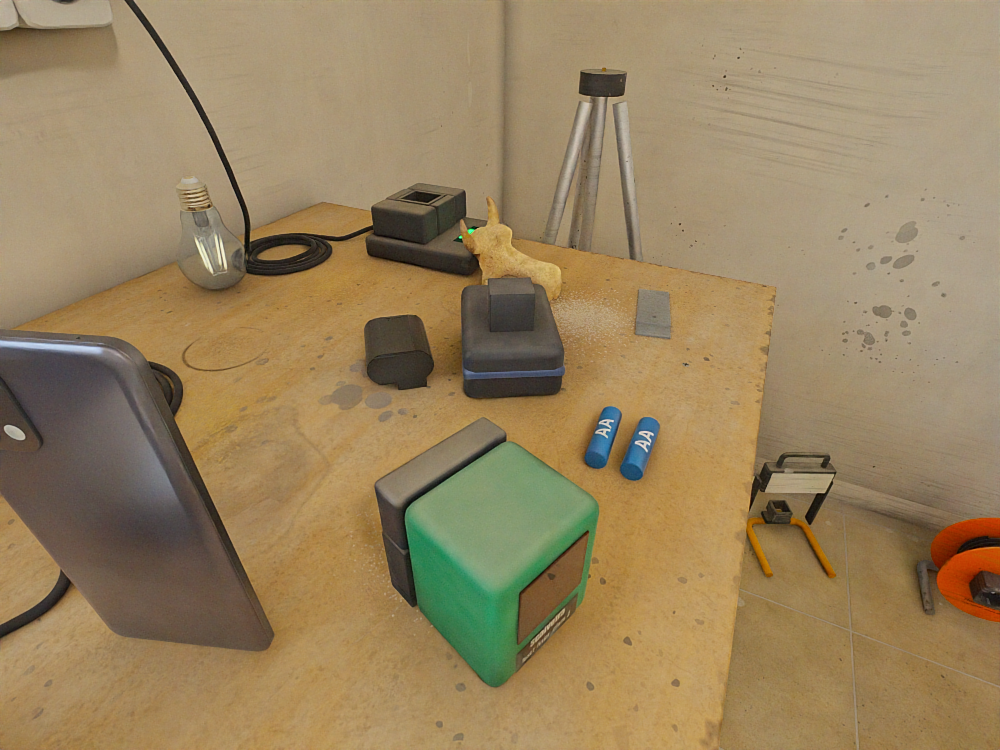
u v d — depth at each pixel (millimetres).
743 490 319
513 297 365
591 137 841
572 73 1092
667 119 1062
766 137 1006
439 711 218
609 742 210
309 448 343
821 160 988
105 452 164
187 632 228
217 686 225
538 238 1324
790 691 981
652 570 273
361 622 248
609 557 279
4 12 378
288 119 675
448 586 205
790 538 1260
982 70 836
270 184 676
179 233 584
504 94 1173
